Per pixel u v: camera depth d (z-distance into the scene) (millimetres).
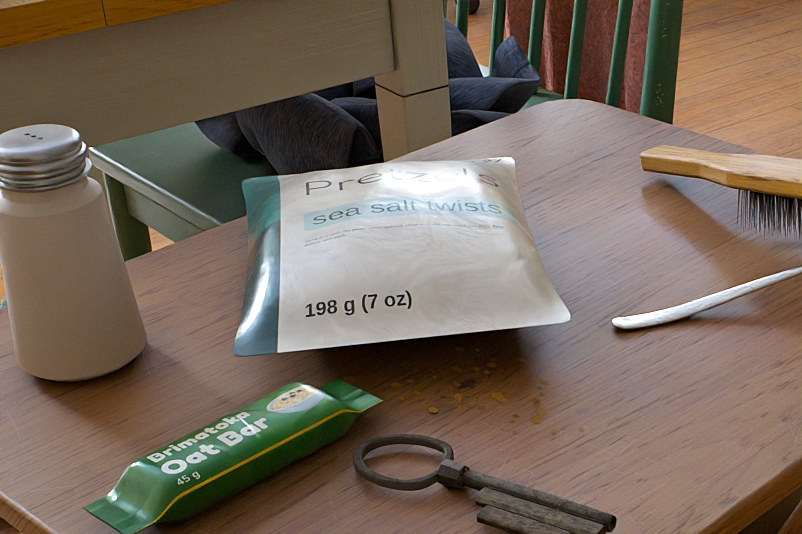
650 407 637
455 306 657
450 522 565
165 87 1014
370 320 649
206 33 1018
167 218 1420
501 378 659
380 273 663
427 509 573
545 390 650
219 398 644
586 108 955
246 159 1419
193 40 1014
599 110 952
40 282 627
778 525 1532
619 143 903
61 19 909
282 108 1296
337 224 693
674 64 1425
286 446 587
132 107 1004
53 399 644
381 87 1173
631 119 938
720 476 592
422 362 671
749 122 2756
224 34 1027
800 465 601
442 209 708
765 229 795
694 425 625
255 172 1391
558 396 645
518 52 1437
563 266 756
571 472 594
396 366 668
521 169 867
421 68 1138
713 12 3359
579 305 719
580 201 827
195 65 1022
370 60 1112
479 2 3342
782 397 644
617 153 889
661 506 574
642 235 788
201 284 739
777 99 2863
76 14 913
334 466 598
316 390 611
